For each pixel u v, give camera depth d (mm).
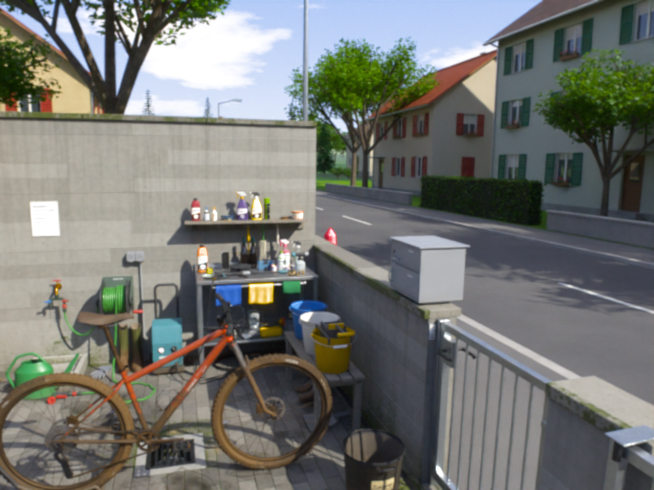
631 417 1538
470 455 2468
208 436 3349
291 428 3475
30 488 2592
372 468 2539
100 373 4269
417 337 2850
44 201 4203
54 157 4172
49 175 4183
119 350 4575
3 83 14336
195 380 2760
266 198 4615
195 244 4626
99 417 3565
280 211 4807
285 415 3657
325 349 3341
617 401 1648
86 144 4229
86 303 4428
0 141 4036
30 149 4110
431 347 2749
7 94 15077
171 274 4605
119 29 14624
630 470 1479
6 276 4206
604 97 14136
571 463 1716
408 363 2975
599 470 1596
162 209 4492
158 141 4393
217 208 4632
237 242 4735
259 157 4669
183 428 3447
